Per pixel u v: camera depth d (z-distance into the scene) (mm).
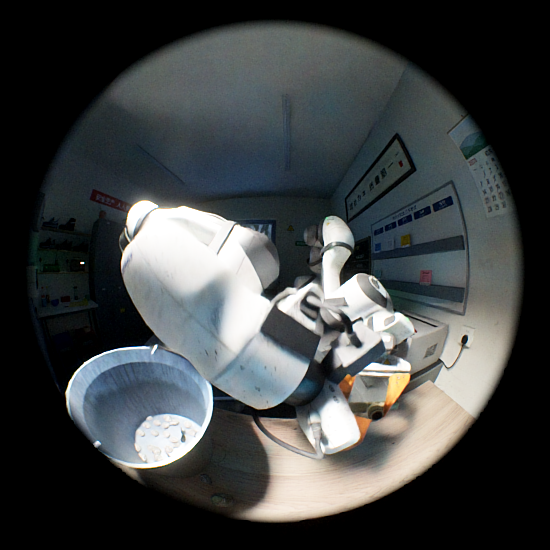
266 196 2697
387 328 212
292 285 2662
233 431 216
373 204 1144
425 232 536
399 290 776
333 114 730
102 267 928
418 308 597
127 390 141
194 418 213
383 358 179
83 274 731
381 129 628
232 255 171
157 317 66
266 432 65
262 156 1511
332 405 74
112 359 146
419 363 320
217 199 2745
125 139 528
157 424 140
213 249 174
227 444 165
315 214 2625
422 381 278
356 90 368
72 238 482
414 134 328
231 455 131
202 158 1415
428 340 319
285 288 2656
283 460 128
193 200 2654
